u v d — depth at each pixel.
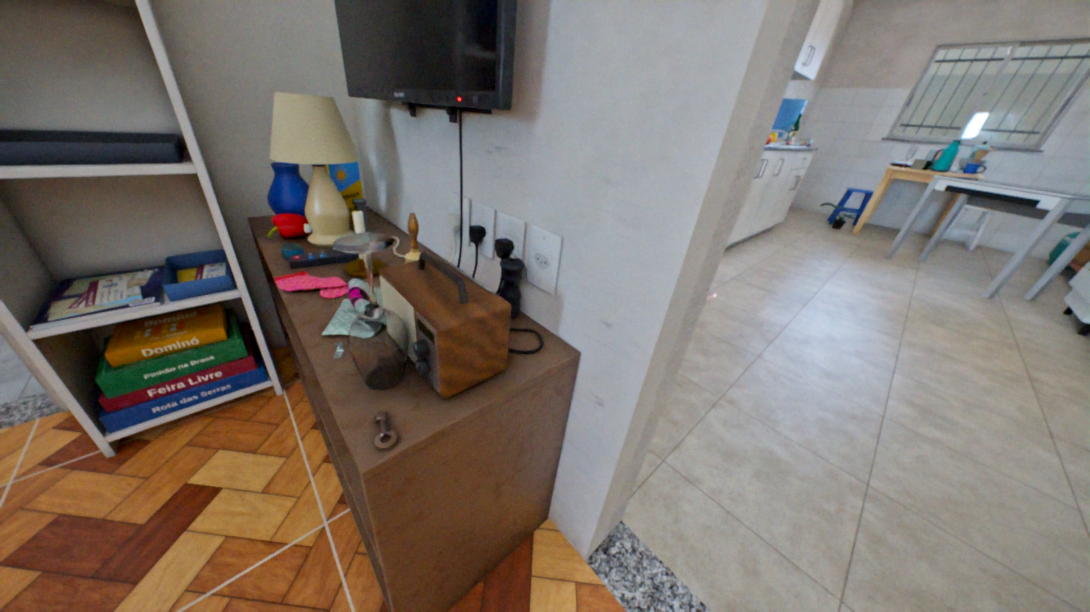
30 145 0.680
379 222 1.200
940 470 1.123
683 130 0.402
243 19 0.968
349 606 0.703
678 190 0.424
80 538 0.769
